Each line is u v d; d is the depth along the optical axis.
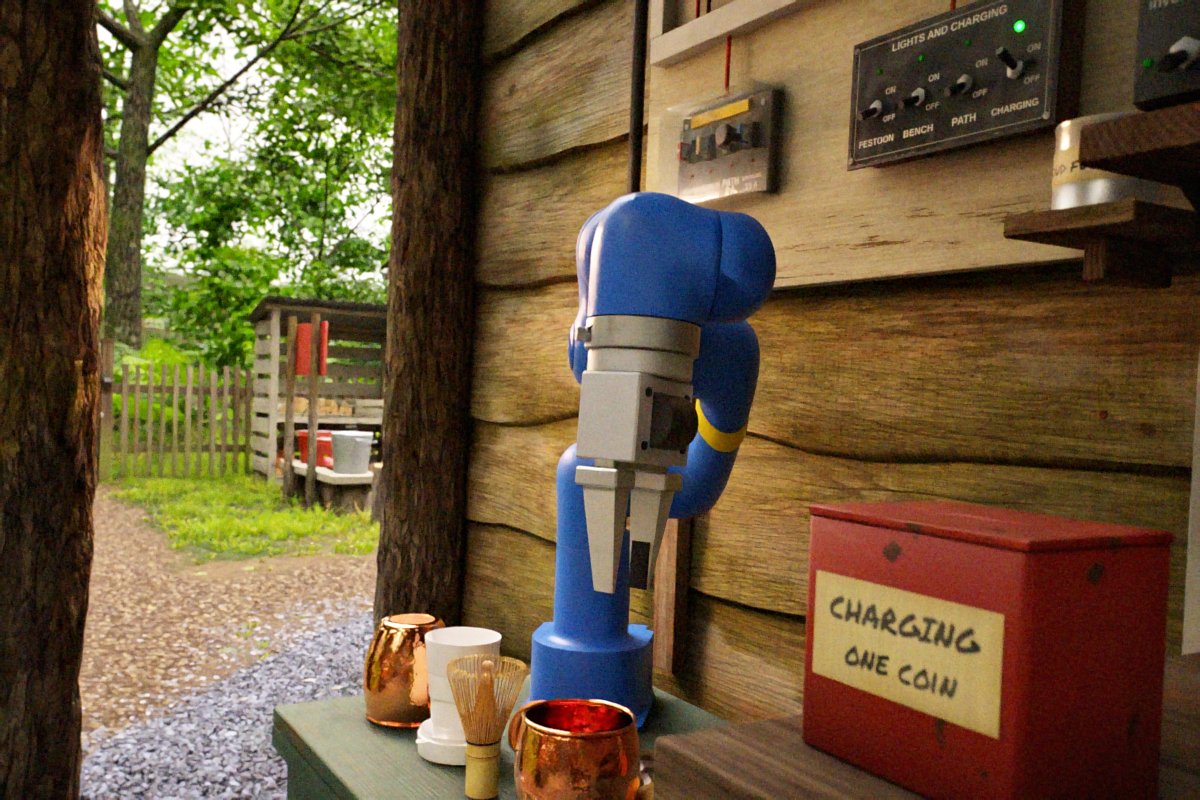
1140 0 0.522
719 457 1.014
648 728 1.063
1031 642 0.338
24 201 1.125
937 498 0.974
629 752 0.756
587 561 1.070
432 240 1.769
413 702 1.026
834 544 0.407
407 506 1.782
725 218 0.689
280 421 8.825
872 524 0.391
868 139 0.940
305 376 9.971
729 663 1.224
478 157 1.824
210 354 12.349
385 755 0.957
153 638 3.817
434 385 1.777
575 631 1.076
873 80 0.936
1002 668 0.342
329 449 7.836
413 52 1.765
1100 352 0.836
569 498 1.076
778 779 0.381
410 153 1.771
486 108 1.814
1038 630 0.339
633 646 1.081
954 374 0.953
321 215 37.858
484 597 1.782
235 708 3.062
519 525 1.665
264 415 9.214
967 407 0.938
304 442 8.135
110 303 14.652
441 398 1.783
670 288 0.674
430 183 1.764
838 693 0.404
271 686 3.316
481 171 1.820
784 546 1.142
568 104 1.562
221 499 8.029
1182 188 0.560
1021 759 0.338
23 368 1.126
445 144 1.772
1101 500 0.839
